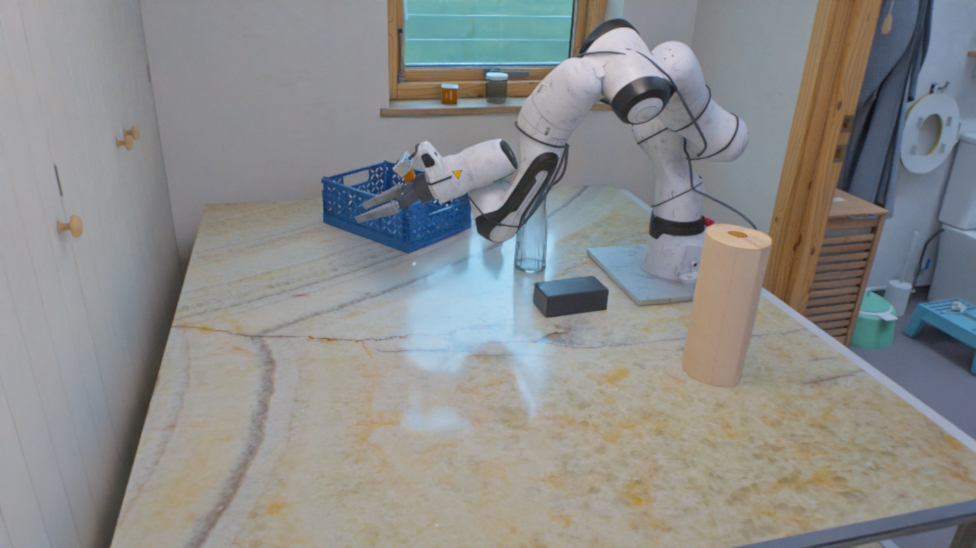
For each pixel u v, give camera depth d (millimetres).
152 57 2055
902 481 1073
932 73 2851
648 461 1098
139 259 1677
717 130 1505
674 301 1601
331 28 2158
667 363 1364
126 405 1420
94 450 1172
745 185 2286
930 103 2861
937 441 1167
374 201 1574
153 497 991
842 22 1869
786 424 1197
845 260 2653
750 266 1197
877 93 2749
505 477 1054
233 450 1089
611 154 2600
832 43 1887
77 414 1100
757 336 1473
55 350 1025
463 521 970
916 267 3222
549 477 1057
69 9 1256
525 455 1102
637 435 1157
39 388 946
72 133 1209
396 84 2419
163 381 1251
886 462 1113
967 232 3031
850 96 1955
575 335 1452
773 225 2148
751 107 2223
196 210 2270
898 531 1046
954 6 2748
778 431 1179
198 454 1077
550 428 1166
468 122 2400
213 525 947
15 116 946
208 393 1223
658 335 1464
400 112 2302
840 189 2966
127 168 1632
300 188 2334
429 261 1768
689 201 1617
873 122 2722
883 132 2709
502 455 1100
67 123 1185
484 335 1440
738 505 1016
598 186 2384
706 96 1446
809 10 1948
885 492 1050
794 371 1353
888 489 1056
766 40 2128
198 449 1088
